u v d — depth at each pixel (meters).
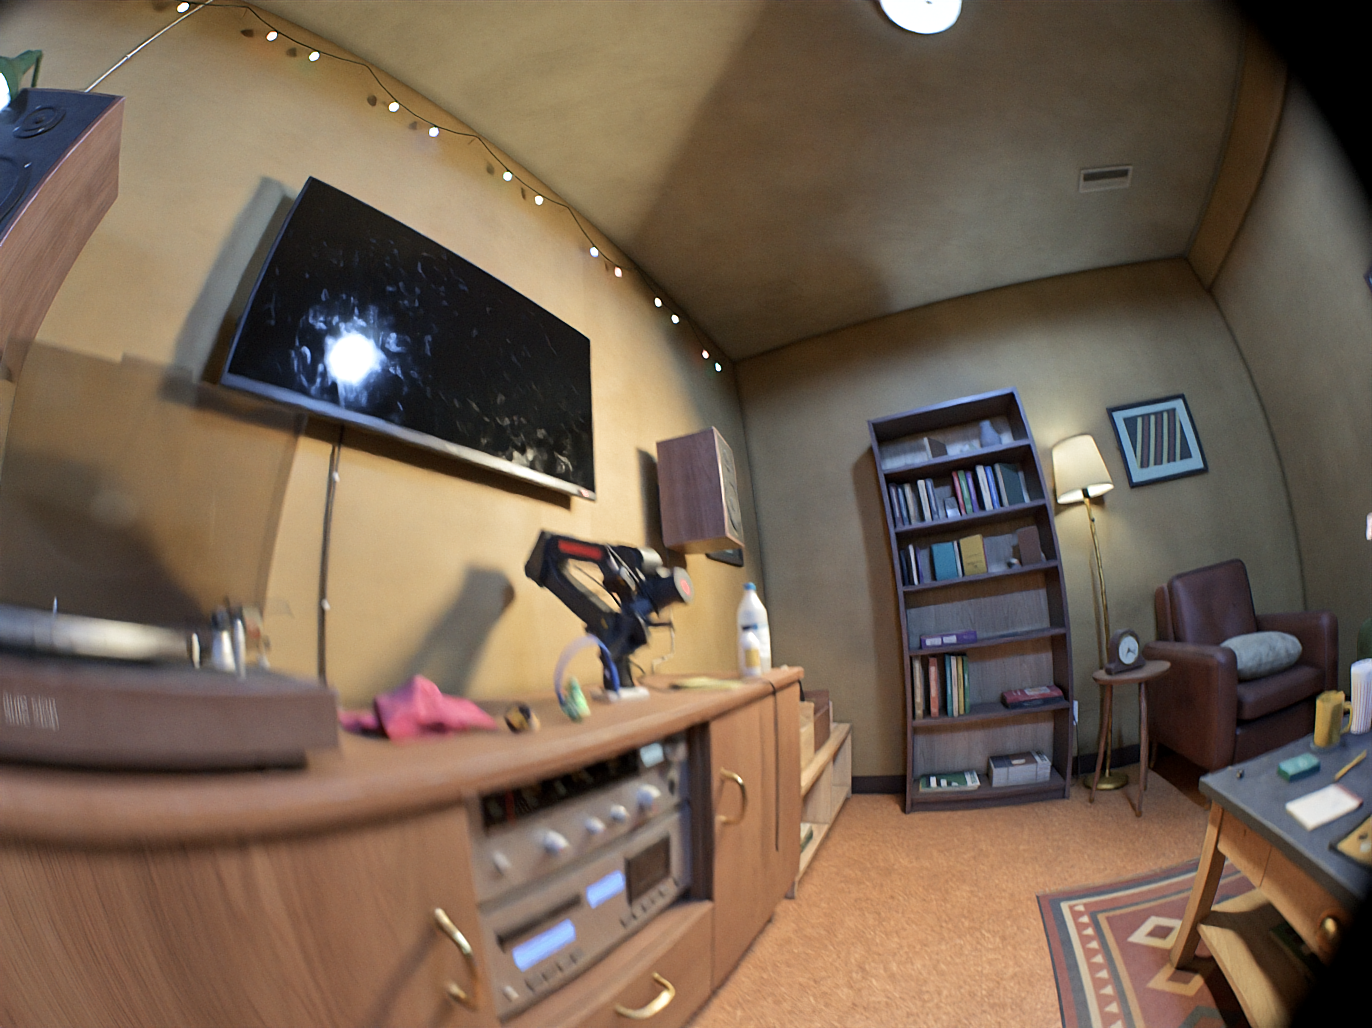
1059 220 1.218
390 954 0.267
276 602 0.647
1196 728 0.679
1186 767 0.820
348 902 0.259
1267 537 0.723
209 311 0.567
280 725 0.282
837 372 2.404
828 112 1.086
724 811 0.766
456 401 0.945
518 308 1.151
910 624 2.003
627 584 0.785
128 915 0.124
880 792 1.938
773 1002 0.694
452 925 0.308
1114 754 1.217
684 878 0.699
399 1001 0.252
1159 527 1.224
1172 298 1.073
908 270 1.854
